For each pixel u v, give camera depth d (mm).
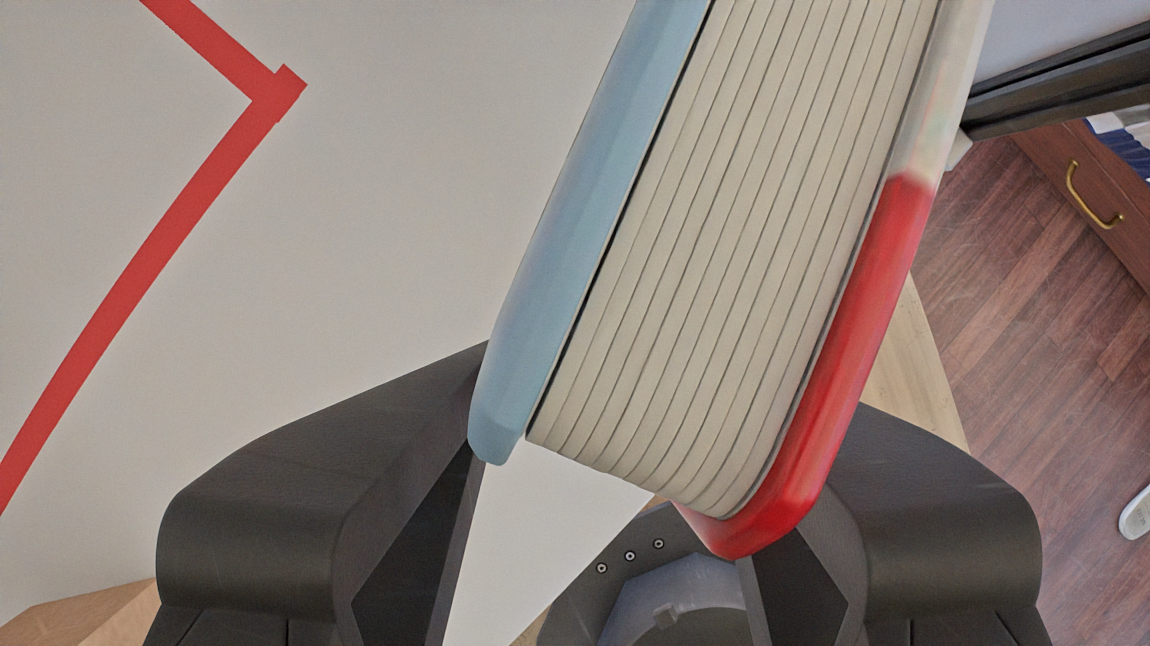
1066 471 1306
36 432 369
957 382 1287
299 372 367
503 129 356
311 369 367
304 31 350
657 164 61
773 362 61
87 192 357
